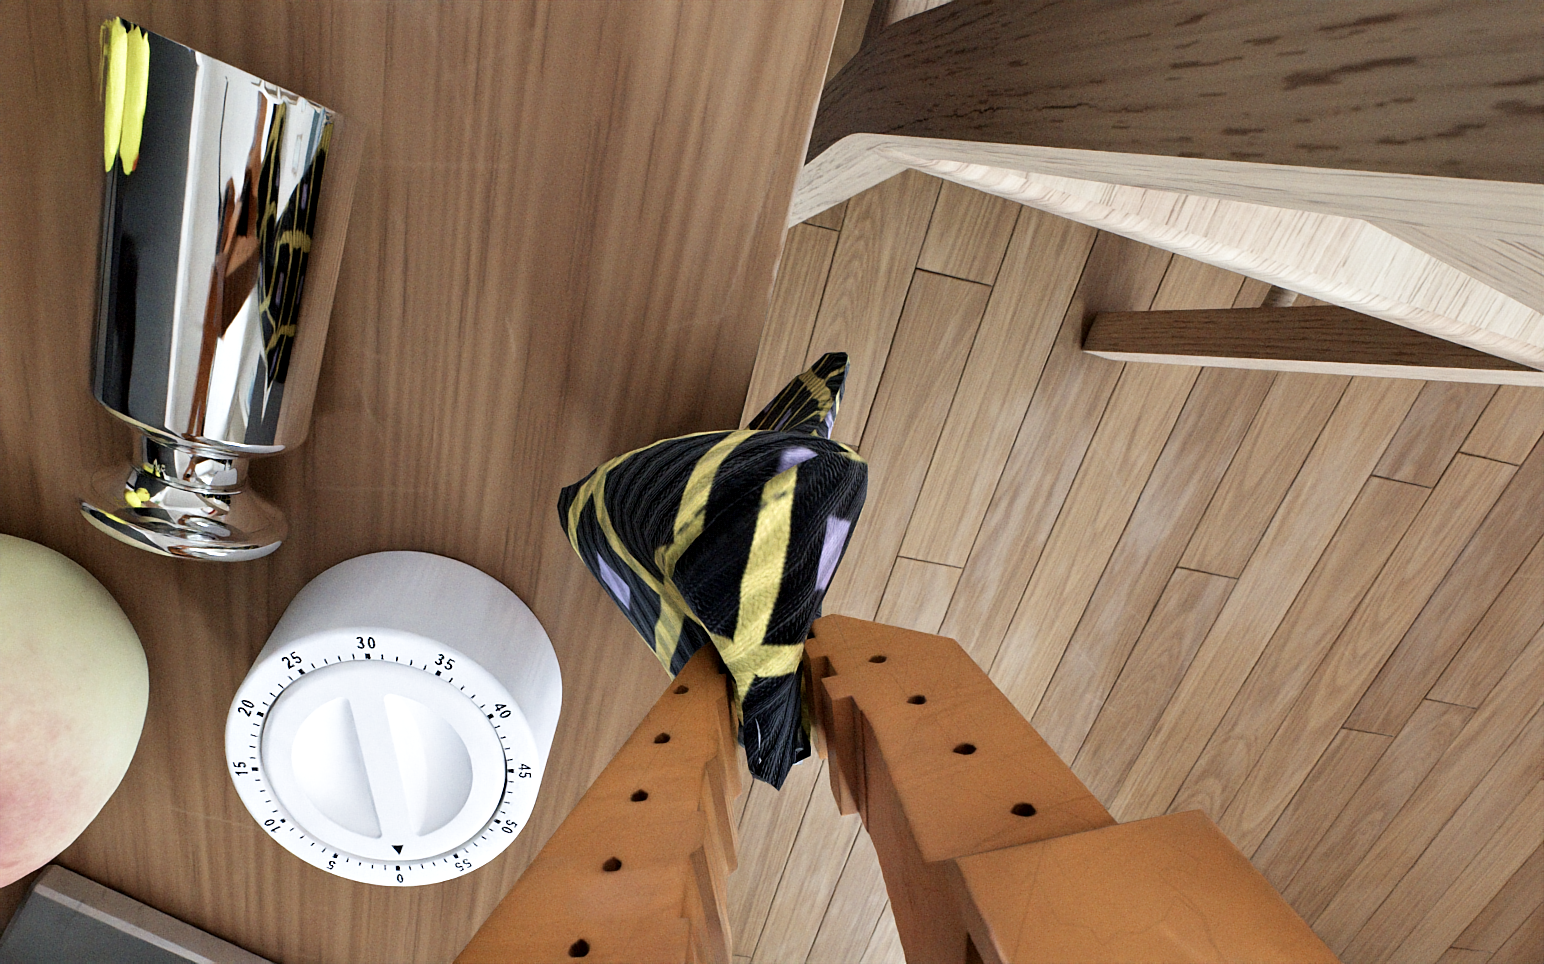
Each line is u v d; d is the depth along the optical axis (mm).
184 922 256
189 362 145
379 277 175
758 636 95
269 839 242
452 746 187
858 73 343
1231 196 162
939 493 870
